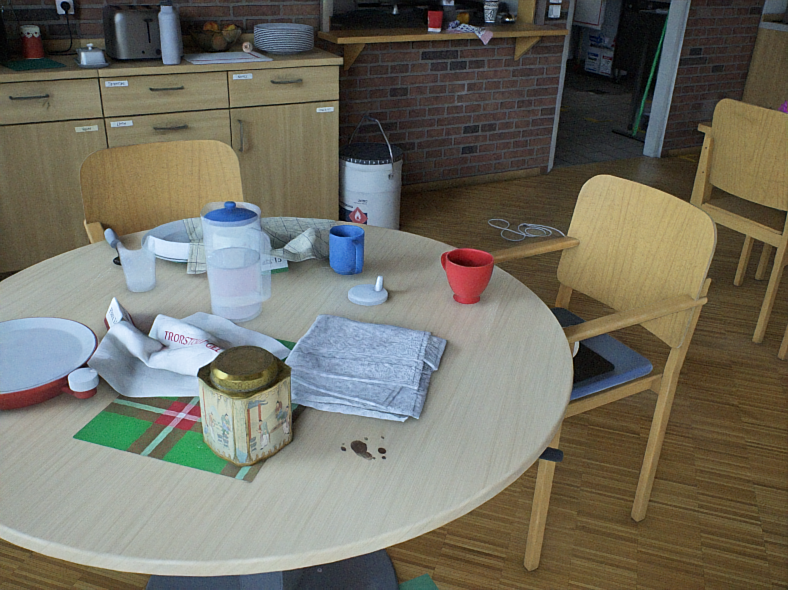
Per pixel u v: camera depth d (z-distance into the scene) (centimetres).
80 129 299.7
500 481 107.0
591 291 202.8
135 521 97.3
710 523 202.5
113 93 300.0
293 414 119.0
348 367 127.9
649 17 559.9
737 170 282.9
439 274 169.2
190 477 105.3
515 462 110.5
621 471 220.8
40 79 284.1
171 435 113.5
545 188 459.4
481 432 116.8
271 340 138.0
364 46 392.6
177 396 122.4
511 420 119.9
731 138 281.2
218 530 96.4
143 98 306.1
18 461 107.2
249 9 357.8
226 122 326.2
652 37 726.1
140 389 122.9
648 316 165.0
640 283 189.6
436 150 440.1
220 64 312.9
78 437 112.4
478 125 446.7
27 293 154.2
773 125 263.3
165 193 212.3
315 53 344.6
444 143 440.6
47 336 132.2
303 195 358.0
